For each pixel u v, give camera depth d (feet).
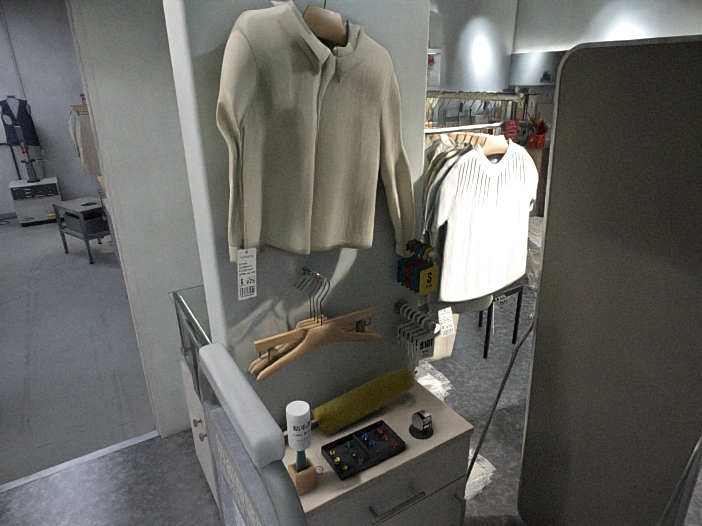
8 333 11.812
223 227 3.532
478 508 6.804
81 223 15.616
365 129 3.667
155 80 6.484
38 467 7.690
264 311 3.943
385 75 3.617
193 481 7.361
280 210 3.478
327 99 3.419
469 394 9.218
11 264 16.281
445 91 5.544
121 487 7.280
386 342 4.802
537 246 14.513
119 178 6.631
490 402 8.983
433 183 4.955
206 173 3.346
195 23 3.015
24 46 20.098
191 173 3.607
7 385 9.787
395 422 4.457
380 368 4.874
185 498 7.066
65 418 8.794
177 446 8.068
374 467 3.952
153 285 7.344
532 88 19.601
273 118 3.231
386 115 3.799
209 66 3.137
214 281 3.696
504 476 7.333
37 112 21.031
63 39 20.706
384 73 3.601
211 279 3.774
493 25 19.087
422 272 4.162
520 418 8.552
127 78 6.306
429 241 5.340
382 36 3.720
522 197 5.562
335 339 4.060
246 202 3.282
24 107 19.536
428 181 5.128
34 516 6.825
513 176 5.368
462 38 18.498
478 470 6.937
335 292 4.267
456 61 18.692
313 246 3.700
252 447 1.420
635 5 15.645
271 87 3.143
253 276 3.411
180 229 7.291
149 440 8.216
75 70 21.272
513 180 5.391
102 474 7.527
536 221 16.131
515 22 19.631
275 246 3.566
